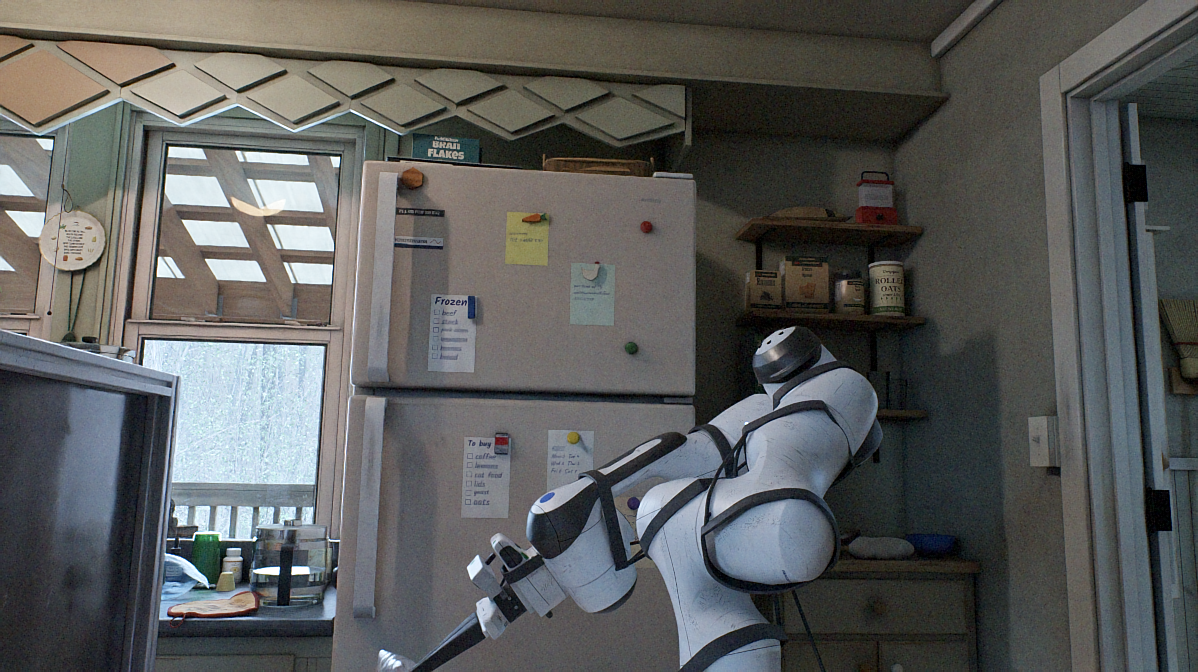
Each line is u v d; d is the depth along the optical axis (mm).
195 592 2320
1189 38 1803
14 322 2640
